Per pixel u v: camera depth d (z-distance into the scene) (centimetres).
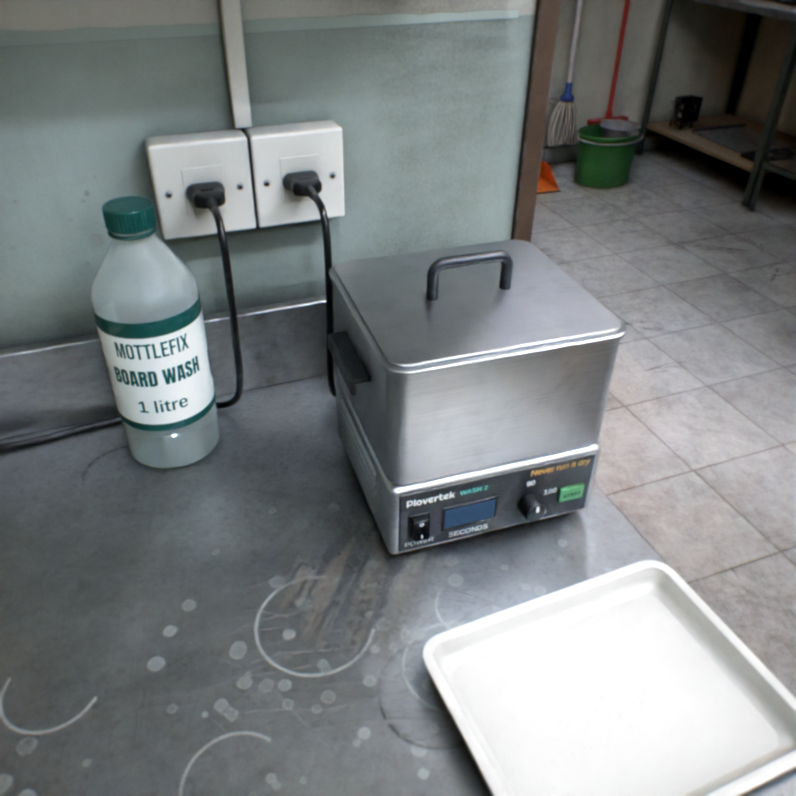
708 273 287.8
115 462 68.3
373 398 53.6
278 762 45.4
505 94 73.1
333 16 63.4
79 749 46.0
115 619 54.0
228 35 60.4
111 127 61.9
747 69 403.4
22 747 46.1
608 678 50.0
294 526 61.8
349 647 52.2
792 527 175.8
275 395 77.2
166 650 51.9
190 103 63.1
